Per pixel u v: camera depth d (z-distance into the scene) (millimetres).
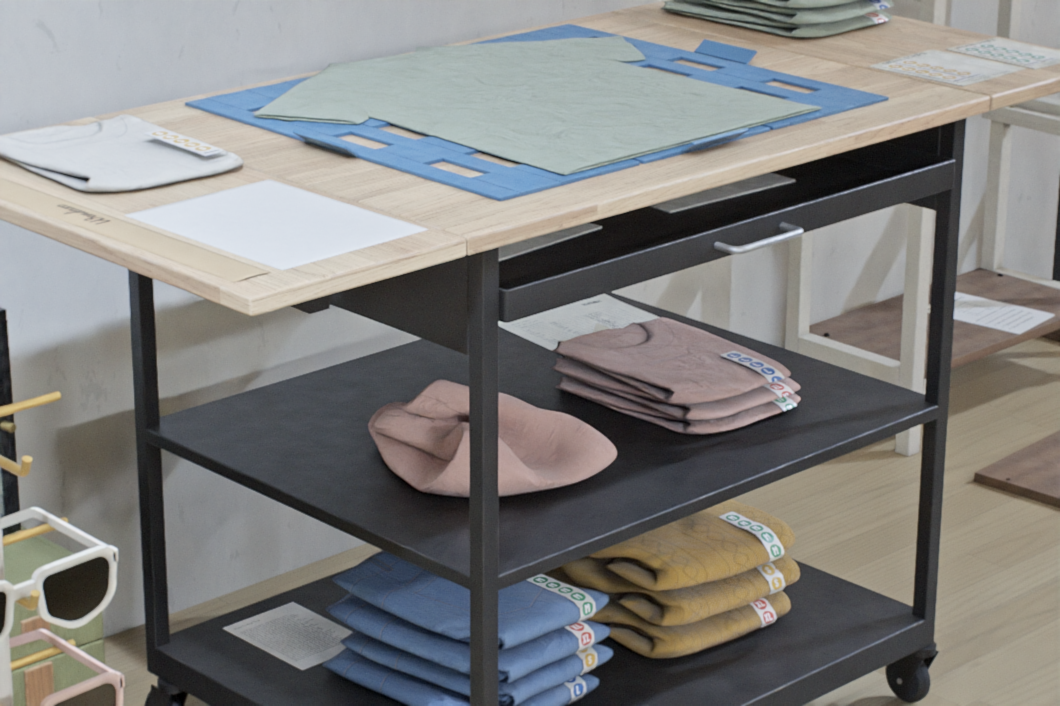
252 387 4043
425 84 3482
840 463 4638
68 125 3309
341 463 3381
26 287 3703
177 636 3638
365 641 3477
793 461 3396
